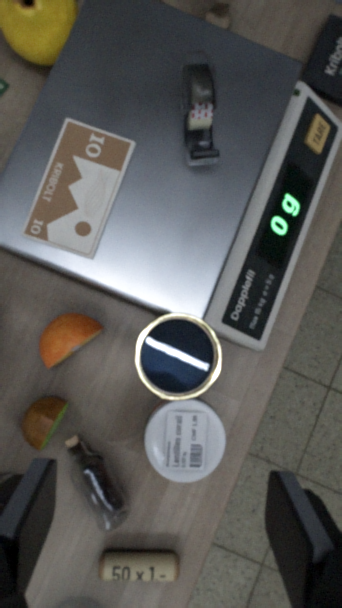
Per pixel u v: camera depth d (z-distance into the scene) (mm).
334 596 90
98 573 448
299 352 1448
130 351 500
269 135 438
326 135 489
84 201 410
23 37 461
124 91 431
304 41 563
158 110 432
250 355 510
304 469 1404
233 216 425
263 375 508
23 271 501
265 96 442
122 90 431
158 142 428
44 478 125
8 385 485
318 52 544
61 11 455
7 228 407
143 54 438
